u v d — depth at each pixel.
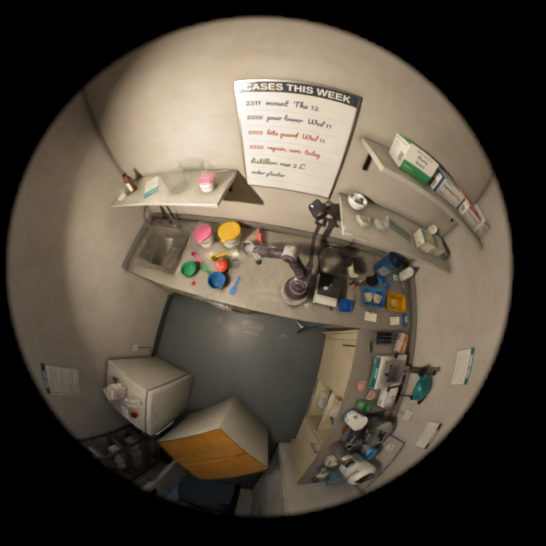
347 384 0.728
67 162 0.241
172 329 1.723
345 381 0.817
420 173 0.255
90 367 0.570
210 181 0.612
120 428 0.541
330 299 0.879
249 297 0.968
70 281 0.514
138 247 1.165
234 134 0.535
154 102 0.323
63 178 0.271
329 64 0.143
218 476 0.385
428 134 0.180
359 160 0.496
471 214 0.181
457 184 0.236
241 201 0.956
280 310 0.929
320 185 0.691
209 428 0.710
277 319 1.758
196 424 0.854
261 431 1.037
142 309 1.350
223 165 0.714
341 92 0.243
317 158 0.559
